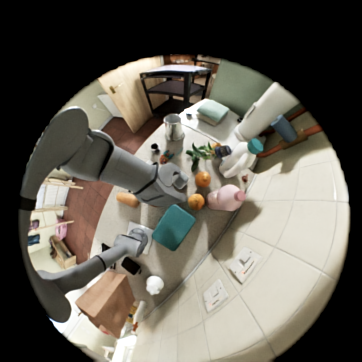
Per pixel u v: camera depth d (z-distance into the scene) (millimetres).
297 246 115
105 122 1007
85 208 1299
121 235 355
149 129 1174
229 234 419
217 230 477
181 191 450
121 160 116
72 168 60
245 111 365
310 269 60
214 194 332
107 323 188
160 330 299
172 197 213
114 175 121
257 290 152
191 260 492
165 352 144
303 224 116
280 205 214
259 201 330
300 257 96
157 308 526
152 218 462
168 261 490
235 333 102
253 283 175
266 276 155
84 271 115
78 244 1379
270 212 248
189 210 462
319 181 69
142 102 682
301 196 138
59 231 1105
